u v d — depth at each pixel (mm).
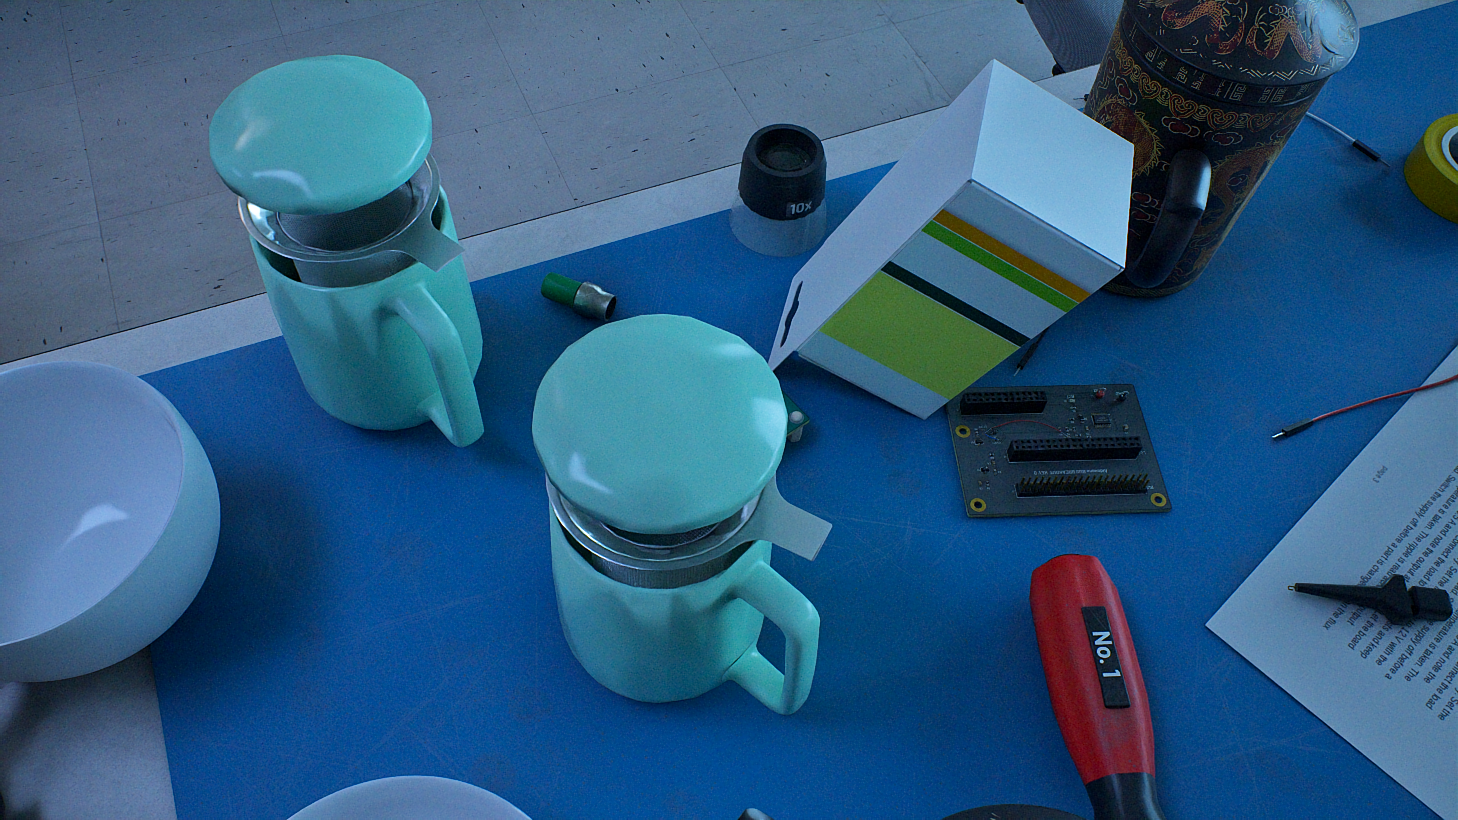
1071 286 400
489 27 1876
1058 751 404
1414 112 602
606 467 301
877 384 469
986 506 455
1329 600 441
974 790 395
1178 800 396
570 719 404
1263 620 435
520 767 394
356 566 434
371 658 414
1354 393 497
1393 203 563
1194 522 458
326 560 435
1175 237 438
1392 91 610
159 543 363
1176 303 522
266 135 364
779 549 444
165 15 1860
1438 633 435
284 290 394
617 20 1899
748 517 329
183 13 1865
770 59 1858
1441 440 484
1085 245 385
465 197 1662
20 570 419
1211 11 423
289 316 405
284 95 374
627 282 517
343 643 416
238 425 467
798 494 459
